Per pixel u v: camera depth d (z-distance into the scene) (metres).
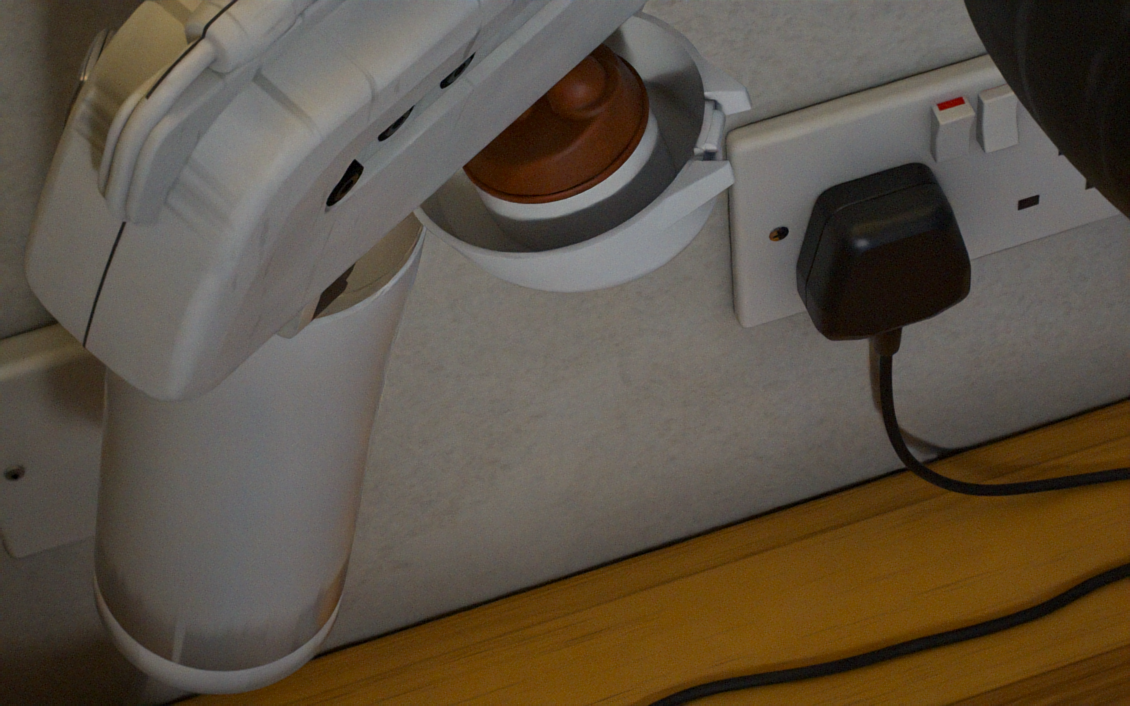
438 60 0.488
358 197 0.508
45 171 0.839
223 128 0.468
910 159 0.941
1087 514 1.057
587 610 1.044
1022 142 0.953
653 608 1.043
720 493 1.052
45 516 0.921
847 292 0.940
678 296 0.968
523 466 1.005
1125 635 1.026
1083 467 1.069
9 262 0.860
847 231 0.927
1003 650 1.025
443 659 1.035
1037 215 0.982
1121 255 1.029
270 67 0.470
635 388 0.994
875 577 1.045
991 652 1.025
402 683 1.030
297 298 0.521
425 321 0.936
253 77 0.468
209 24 0.451
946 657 1.025
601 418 1.000
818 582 1.045
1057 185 0.974
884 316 0.954
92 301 0.503
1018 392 1.067
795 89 0.915
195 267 0.481
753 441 1.037
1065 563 1.045
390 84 0.478
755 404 1.022
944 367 1.042
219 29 0.451
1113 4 0.345
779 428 1.036
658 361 0.988
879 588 1.043
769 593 1.044
